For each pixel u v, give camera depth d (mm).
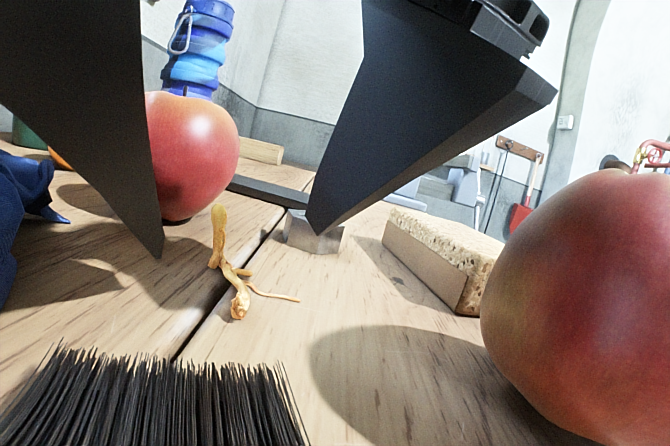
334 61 1698
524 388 61
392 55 83
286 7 1639
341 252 191
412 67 78
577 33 1520
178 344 79
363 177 92
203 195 151
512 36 70
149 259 115
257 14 1278
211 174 147
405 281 167
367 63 90
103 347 63
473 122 68
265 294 112
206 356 73
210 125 141
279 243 178
